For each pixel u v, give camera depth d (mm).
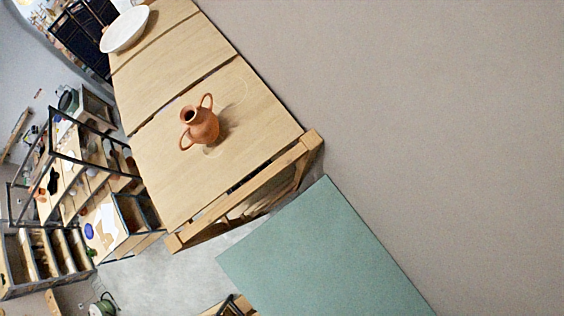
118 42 652
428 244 336
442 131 176
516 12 54
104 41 611
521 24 56
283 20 297
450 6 94
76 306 1286
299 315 569
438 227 274
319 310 575
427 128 193
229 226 802
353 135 360
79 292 1520
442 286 374
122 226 1421
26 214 1227
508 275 147
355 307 578
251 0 333
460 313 341
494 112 111
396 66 180
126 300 1889
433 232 296
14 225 557
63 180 1029
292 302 583
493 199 147
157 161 527
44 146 1599
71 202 1285
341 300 586
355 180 498
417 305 569
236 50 688
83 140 2405
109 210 1449
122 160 1773
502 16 65
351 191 586
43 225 892
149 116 568
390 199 383
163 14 706
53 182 1002
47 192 974
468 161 161
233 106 577
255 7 341
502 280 160
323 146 551
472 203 180
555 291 68
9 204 576
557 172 67
